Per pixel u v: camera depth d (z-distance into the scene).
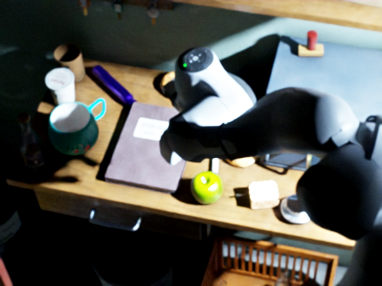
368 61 2.039
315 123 1.289
